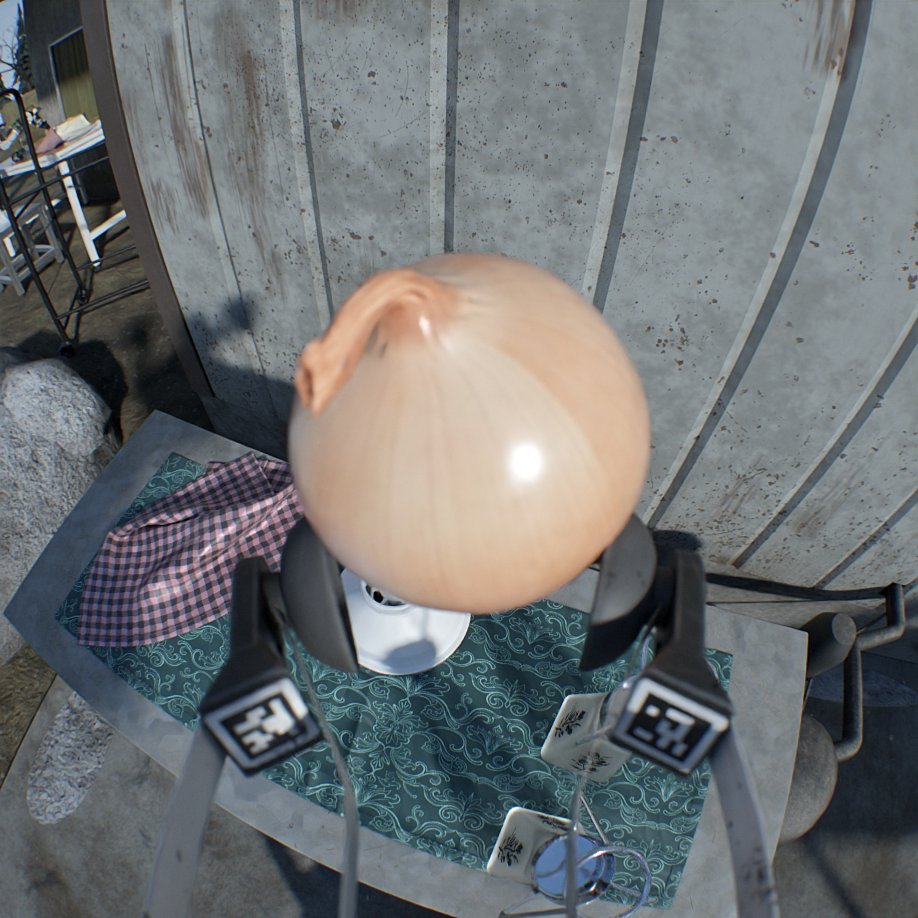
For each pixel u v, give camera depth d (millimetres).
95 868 631
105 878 622
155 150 704
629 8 359
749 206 477
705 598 98
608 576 92
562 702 346
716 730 70
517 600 92
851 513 731
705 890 237
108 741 856
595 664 96
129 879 640
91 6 450
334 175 658
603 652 94
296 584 96
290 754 85
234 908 655
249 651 83
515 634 382
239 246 830
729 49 349
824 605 953
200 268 910
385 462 79
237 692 76
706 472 818
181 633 364
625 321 673
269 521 438
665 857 260
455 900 247
